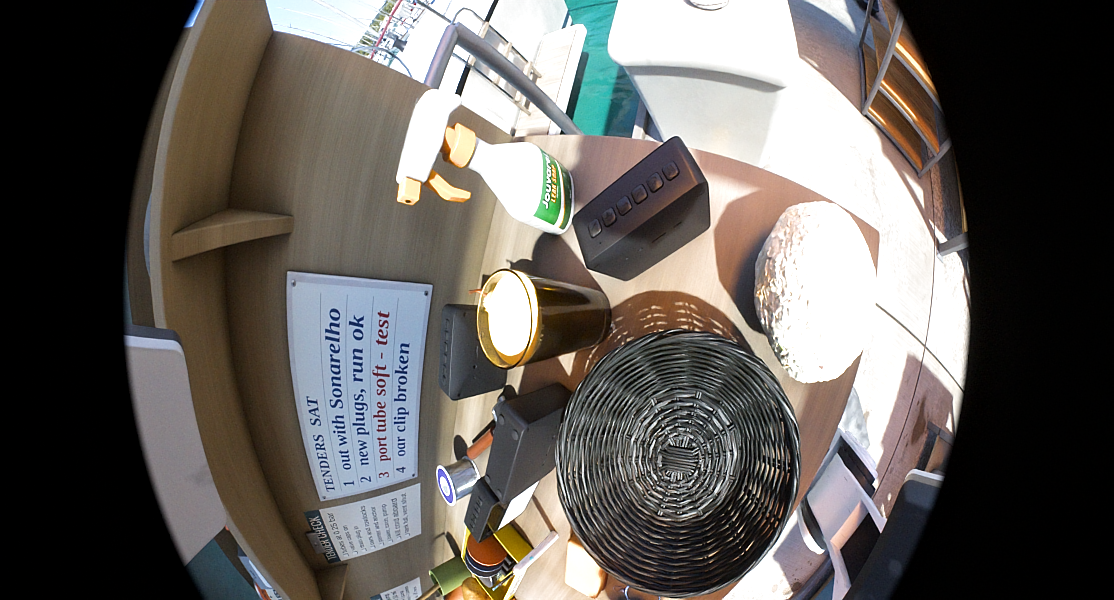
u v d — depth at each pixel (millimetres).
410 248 338
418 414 414
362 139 233
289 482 208
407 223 323
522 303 190
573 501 239
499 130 390
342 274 263
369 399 327
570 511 233
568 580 260
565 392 305
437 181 184
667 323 245
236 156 95
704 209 171
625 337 275
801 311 95
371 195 268
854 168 382
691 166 137
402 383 373
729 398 183
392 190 290
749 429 165
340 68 171
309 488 243
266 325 178
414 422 410
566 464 246
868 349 362
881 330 310
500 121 1634
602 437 260
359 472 326
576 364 315
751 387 152
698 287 224
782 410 120
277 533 134
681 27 411
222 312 107
